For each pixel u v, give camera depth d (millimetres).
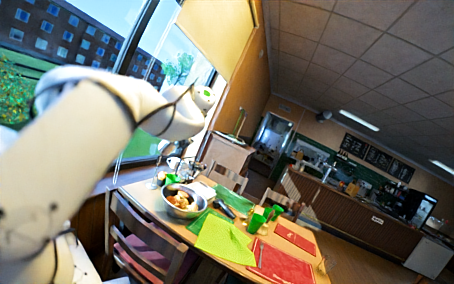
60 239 190
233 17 1152
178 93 368
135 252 506
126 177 1041
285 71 3299
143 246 733
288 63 2874
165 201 675
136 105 155
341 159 4514
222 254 596
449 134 1758
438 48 898
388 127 2967
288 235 928
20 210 69
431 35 852
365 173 4459
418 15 794
